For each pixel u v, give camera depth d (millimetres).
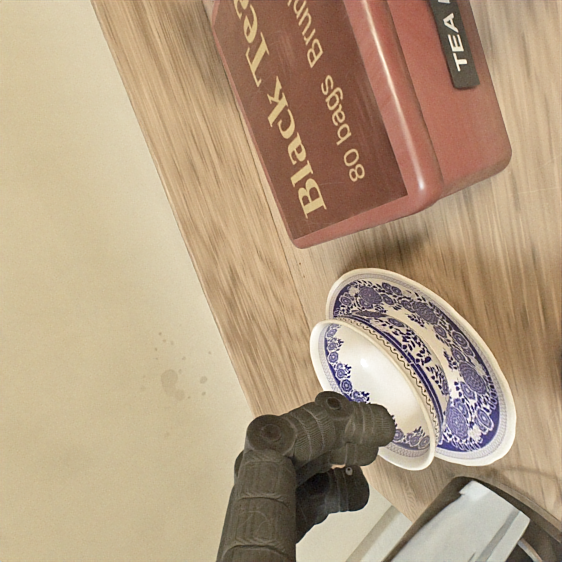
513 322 134
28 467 201
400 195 88
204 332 264
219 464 270
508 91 106
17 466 198
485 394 145
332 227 121
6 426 195
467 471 193
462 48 96
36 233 203
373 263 195
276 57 111
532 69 99
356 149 95
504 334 139
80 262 216
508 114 108
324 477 113
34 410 203
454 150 90
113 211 227
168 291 248
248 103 138
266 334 283
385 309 194
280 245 291
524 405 144
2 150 194
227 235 263
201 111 250
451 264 148
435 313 152
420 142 81
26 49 201
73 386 214
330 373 215
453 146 90
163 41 235
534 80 100
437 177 83
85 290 217
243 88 137
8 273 196
